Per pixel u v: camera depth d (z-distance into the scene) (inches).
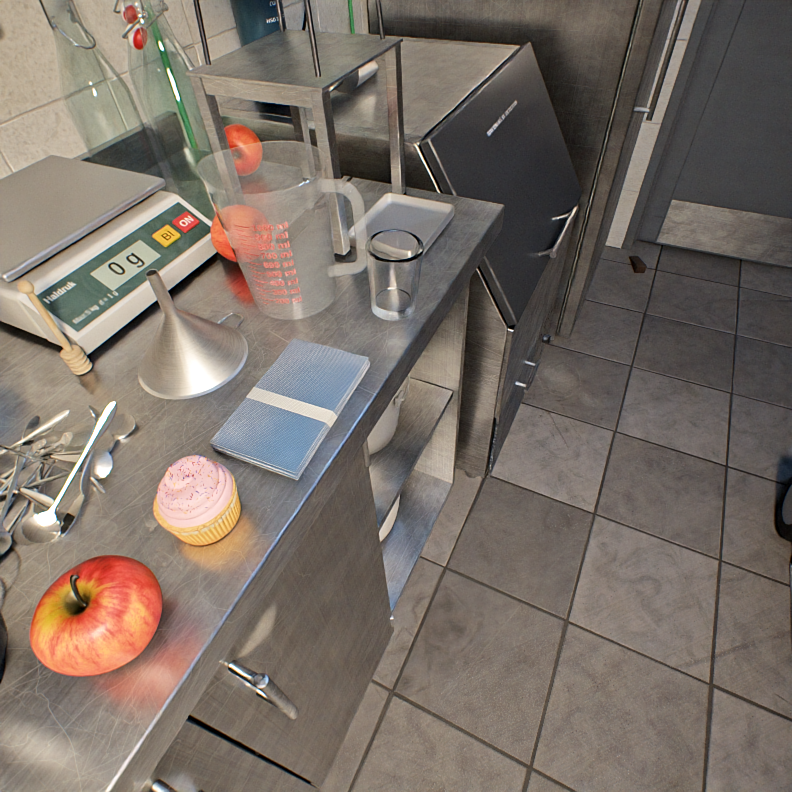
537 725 41.08
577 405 63.37
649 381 65.50
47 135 28.73
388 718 41.89
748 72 65.67
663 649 44.38
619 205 81.21
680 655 44.00
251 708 20.09
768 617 45.75
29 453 17.62
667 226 83.11
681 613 46.31
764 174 72.45
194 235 25.16
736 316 73.21
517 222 38.77
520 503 54.59
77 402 19.93
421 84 38.45
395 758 40.05
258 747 22.08
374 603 33.33
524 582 48.87
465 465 53.51
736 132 70.55
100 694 12.96
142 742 12.26
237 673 17.09
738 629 45.21
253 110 36.40
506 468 57.67
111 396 20.06
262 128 35.45
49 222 22.56
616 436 59.93
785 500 50.93
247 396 18.98
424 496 50.41
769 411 61.34
